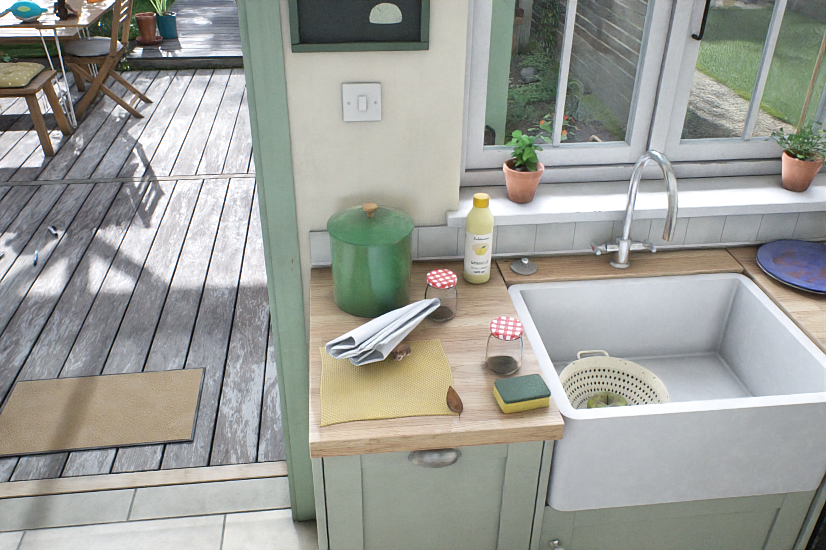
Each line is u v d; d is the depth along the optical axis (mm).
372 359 1463
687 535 1652
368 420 1354
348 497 1441
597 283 1799
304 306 1890
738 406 1413
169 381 2854
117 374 2889
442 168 1737
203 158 4837
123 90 6098
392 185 1745
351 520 1476
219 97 5963
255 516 2300
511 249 1863
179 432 2611
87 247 3798
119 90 6097
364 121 1656
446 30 1574
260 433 2621
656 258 1889
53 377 2880
